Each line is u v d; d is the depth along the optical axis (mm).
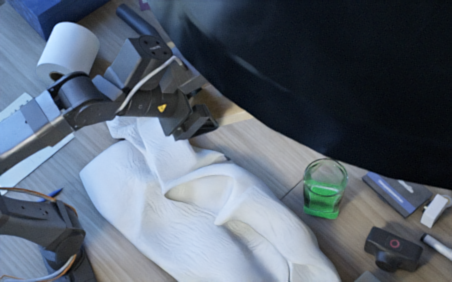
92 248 1640
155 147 1677
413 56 364
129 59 1266
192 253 1569
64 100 1260
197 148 1726
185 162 1656
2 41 1901
